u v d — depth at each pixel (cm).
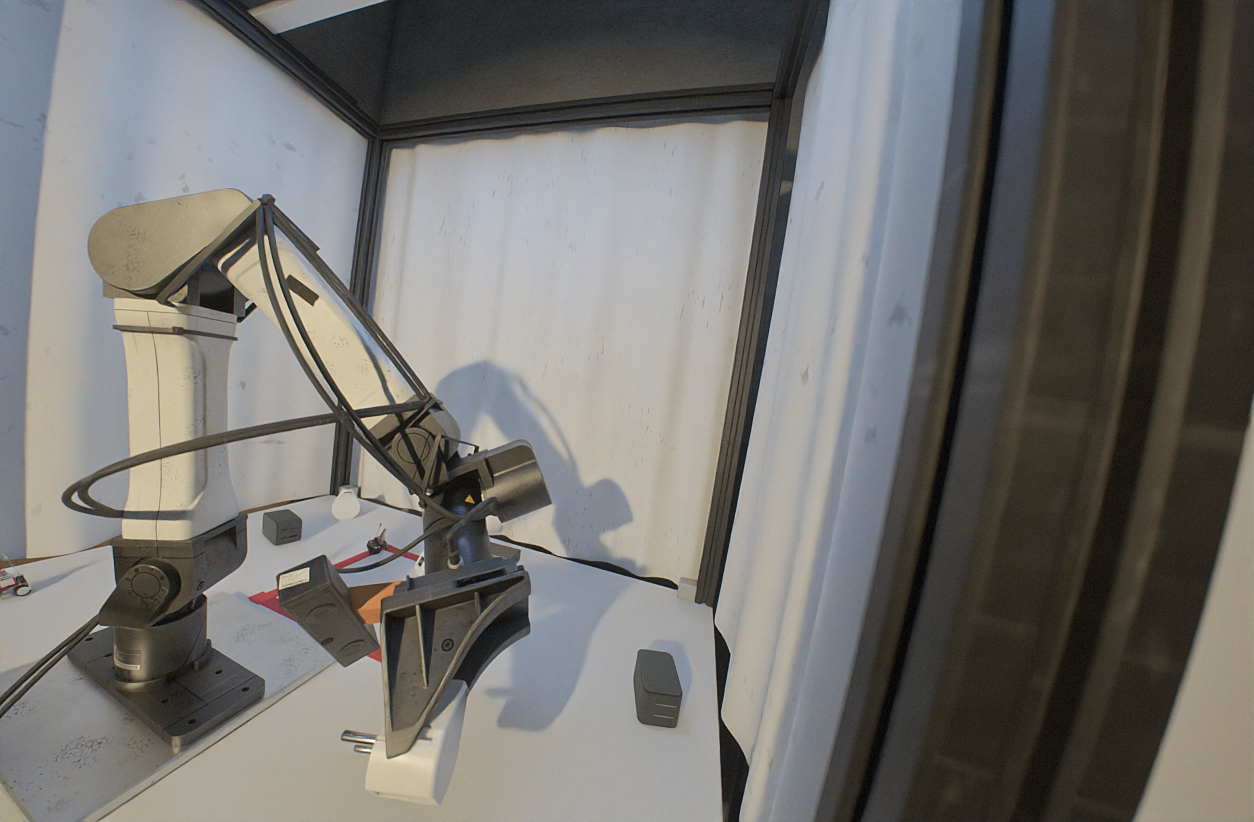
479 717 34.6
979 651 5.1
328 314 30.2
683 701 40.0
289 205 70.2
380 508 82.6
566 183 72.6
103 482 50.9
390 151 85.4
